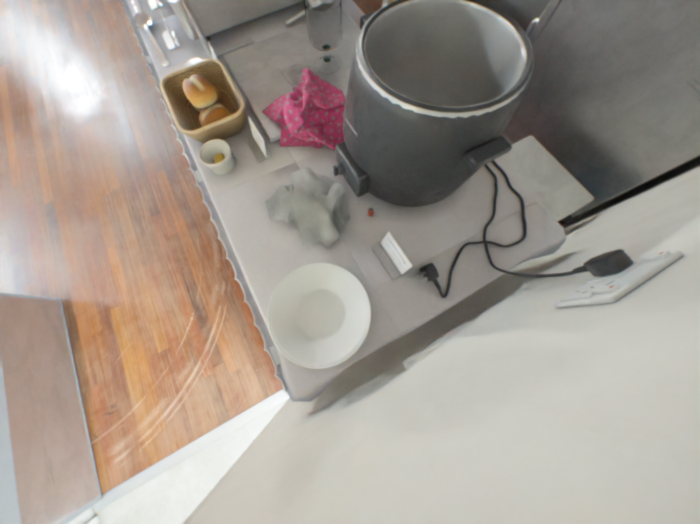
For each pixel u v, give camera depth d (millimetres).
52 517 864
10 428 881
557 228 570
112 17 2022
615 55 816
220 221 656
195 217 1430
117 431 1103
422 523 135
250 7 748
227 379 1161
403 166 423
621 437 120
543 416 161
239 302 1272
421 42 471
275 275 549
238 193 616
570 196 971
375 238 572
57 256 1372
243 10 746
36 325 1122
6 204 1484
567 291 360
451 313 722
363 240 571
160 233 1403
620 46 797
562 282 415
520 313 382
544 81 1031
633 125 857
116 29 1972
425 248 562
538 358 231
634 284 254
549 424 152
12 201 1490
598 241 558
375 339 503
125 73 1813
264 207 603
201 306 1270
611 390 150
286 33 767
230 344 1209
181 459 1064
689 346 149
